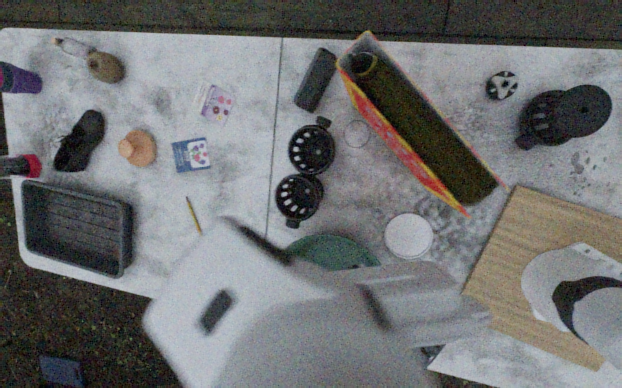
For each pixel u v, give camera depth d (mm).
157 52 737
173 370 1915
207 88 721
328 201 704
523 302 629
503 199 614
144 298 1866
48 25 1657
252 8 1376
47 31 803
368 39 359
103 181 852
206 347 120
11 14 1704
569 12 1104
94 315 2000
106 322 1986
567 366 645
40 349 2202
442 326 157
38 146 886
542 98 537
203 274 125
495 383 690
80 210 888
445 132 345
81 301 2004
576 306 479
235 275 121
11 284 2143
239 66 695
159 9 1485
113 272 851
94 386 2135
